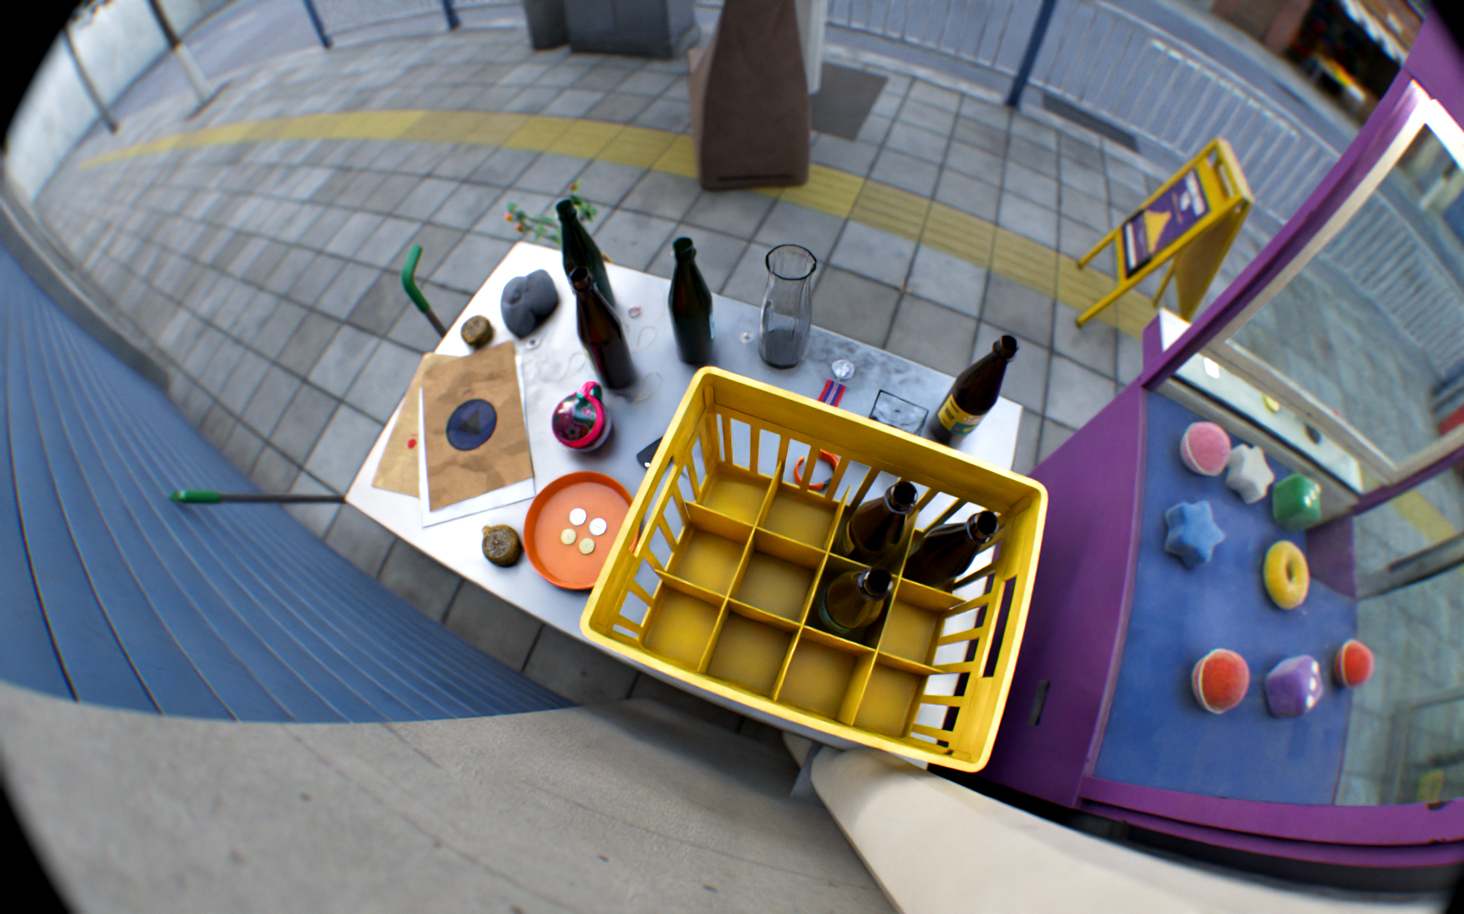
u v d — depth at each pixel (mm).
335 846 136
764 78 1553
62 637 146
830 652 672
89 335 1107
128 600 268
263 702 338
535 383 825
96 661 168
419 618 1241
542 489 731
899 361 852
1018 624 440
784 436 600
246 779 132
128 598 271
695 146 1959
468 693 845
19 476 187
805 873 372
